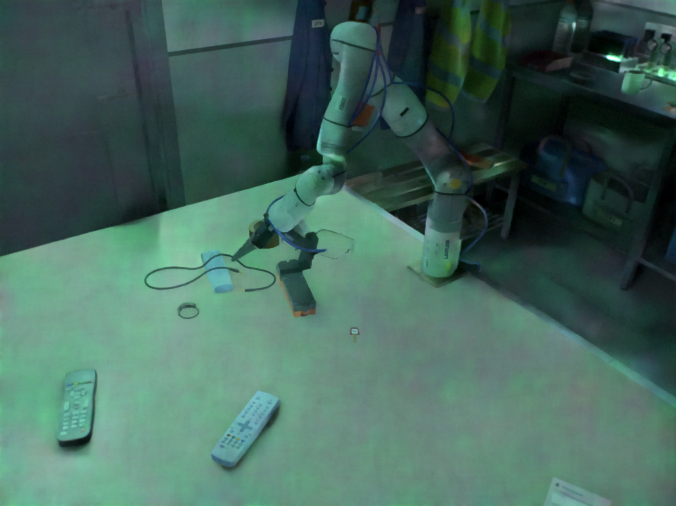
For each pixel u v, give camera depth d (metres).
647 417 1.322
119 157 2.587
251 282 1.704
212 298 1.639
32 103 2.308
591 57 3.253
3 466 1.184
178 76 2.403
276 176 2.878
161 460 1.203
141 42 2.314
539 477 1.188
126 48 2.403
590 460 1.224
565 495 1.155
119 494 1.138
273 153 2.810
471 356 1.471
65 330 1.519
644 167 3.240
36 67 2.260
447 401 1.348
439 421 1.300
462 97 3.314
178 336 1.509
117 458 1.205
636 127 3.435
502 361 1.459
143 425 1.275
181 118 2.489
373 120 3.046
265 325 1.551
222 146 2.650
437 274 1.719
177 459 1.206
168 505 1.121
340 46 1.362
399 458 1.219
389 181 3.089
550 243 3.496
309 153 2.922
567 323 2.899
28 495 1.132
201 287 1.679
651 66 3.079
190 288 1.675
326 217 2.015
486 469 1.201
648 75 2.851
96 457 1.205
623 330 2.865
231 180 2.752
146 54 2.305
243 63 2.528
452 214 1.619
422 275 1.730
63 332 1.512
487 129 3.544
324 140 1.433
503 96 3.417
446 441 1.256
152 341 1.492
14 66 2.216
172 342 1.490
